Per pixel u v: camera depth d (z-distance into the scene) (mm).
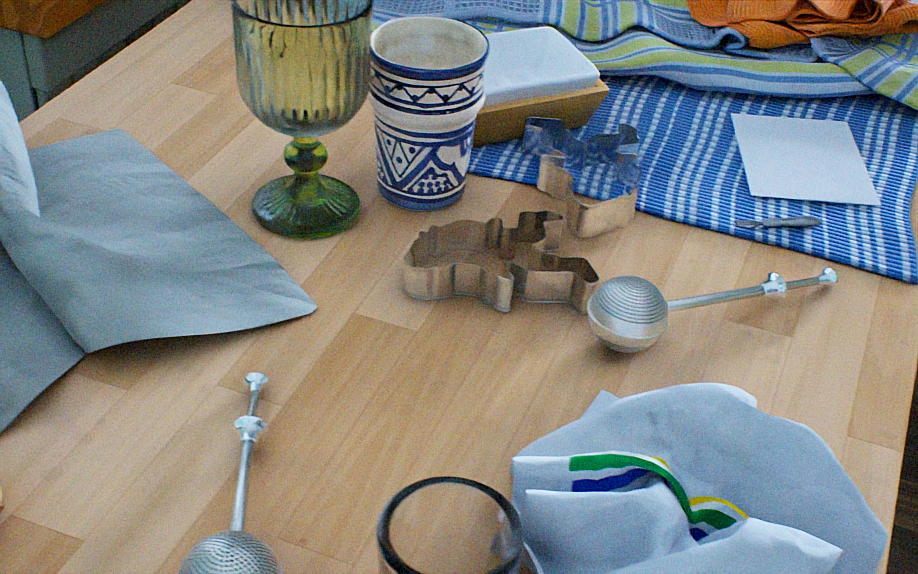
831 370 755
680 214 875
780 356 762
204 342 744
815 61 1046
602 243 848
